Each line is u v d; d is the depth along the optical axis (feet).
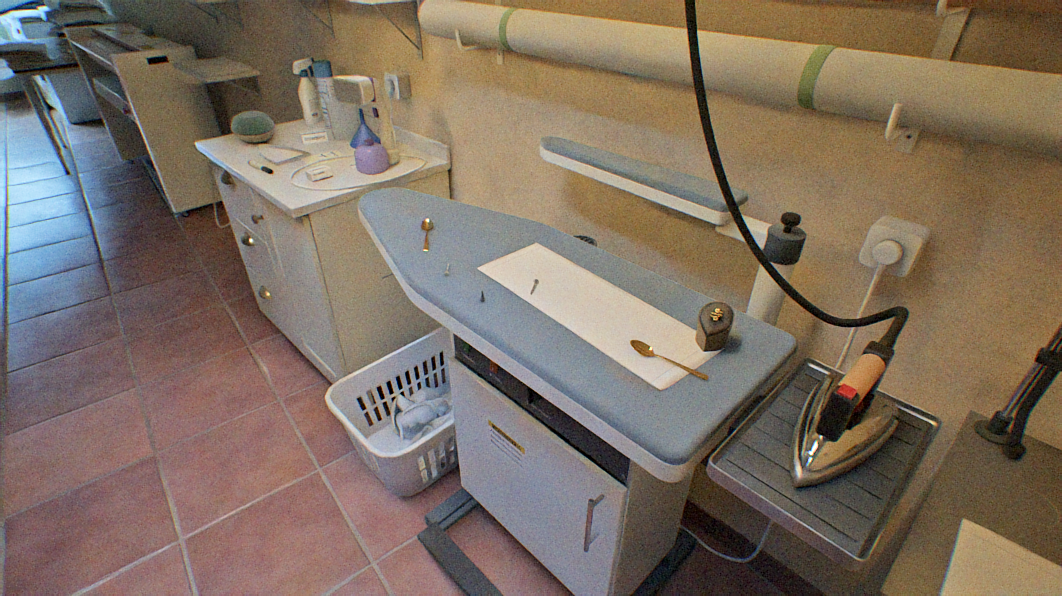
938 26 2.647
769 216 3.646
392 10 5.745
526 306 3.463
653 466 2.597
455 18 4.545
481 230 4.341
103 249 10.201
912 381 3.398
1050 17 2.368
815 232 3.467
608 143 4.379
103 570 5.080
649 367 2.968
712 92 3.592
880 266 3.065
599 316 3.362
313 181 5.506
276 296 7.008
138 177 13.182
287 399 6.935
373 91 5.319
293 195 5.245
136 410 6.776
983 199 2.785
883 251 3.018
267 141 6.591
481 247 4.108
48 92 16.466
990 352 3.031
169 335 8.031
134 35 11.426
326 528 5.435
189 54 10.154
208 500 5.704
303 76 6.864
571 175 4.815
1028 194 2.652
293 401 6.905
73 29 12.065
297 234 5.495
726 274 4.066
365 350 6.313
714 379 2.899
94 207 11.755
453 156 5.992
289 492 5.784
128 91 9.749
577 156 4.147
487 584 4.651
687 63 3.238
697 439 2.565
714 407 2.728
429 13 4.765
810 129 3.248
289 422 6.610
